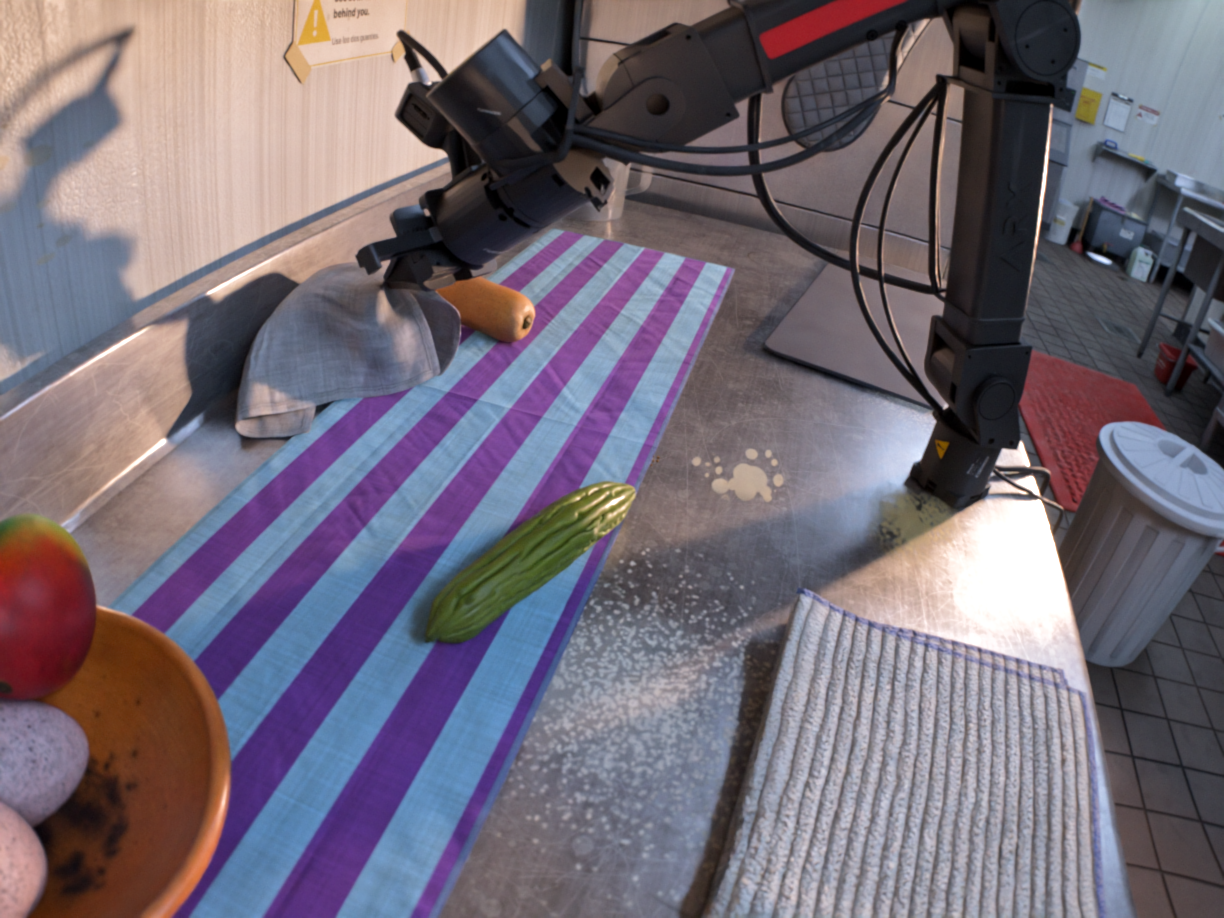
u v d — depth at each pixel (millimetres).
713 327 834
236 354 592
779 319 882
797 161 450
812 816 333
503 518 517
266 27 542
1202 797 1372
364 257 463
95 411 450
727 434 650
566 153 412
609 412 650
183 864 235
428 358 619
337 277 585
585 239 1019
